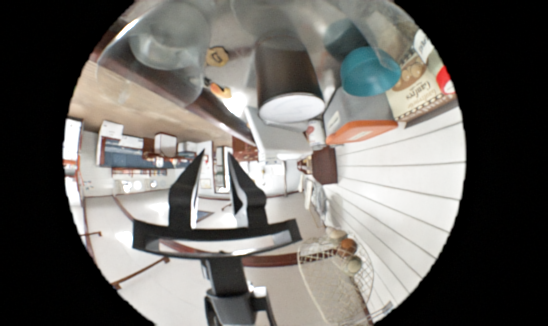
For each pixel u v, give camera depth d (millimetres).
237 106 343
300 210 1880
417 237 94
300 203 2241
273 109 141
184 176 95
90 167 926
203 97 263
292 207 2144
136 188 2590
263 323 205
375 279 179
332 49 137
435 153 88
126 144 2064
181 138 3534
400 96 139
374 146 377
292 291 431
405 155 206
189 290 406
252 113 278
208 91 247
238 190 114
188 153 4008
